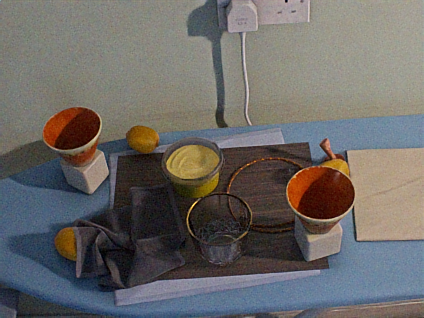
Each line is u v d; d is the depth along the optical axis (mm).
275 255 947
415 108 1189
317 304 896
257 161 1069
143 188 1044
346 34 1057
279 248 955
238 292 912
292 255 945
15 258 978
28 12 1003
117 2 997
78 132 1036
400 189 1006
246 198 1022
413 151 1056
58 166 1101
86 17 1016
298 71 1116
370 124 1110
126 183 1062
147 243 934
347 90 1152
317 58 1095
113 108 1169
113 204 1036
